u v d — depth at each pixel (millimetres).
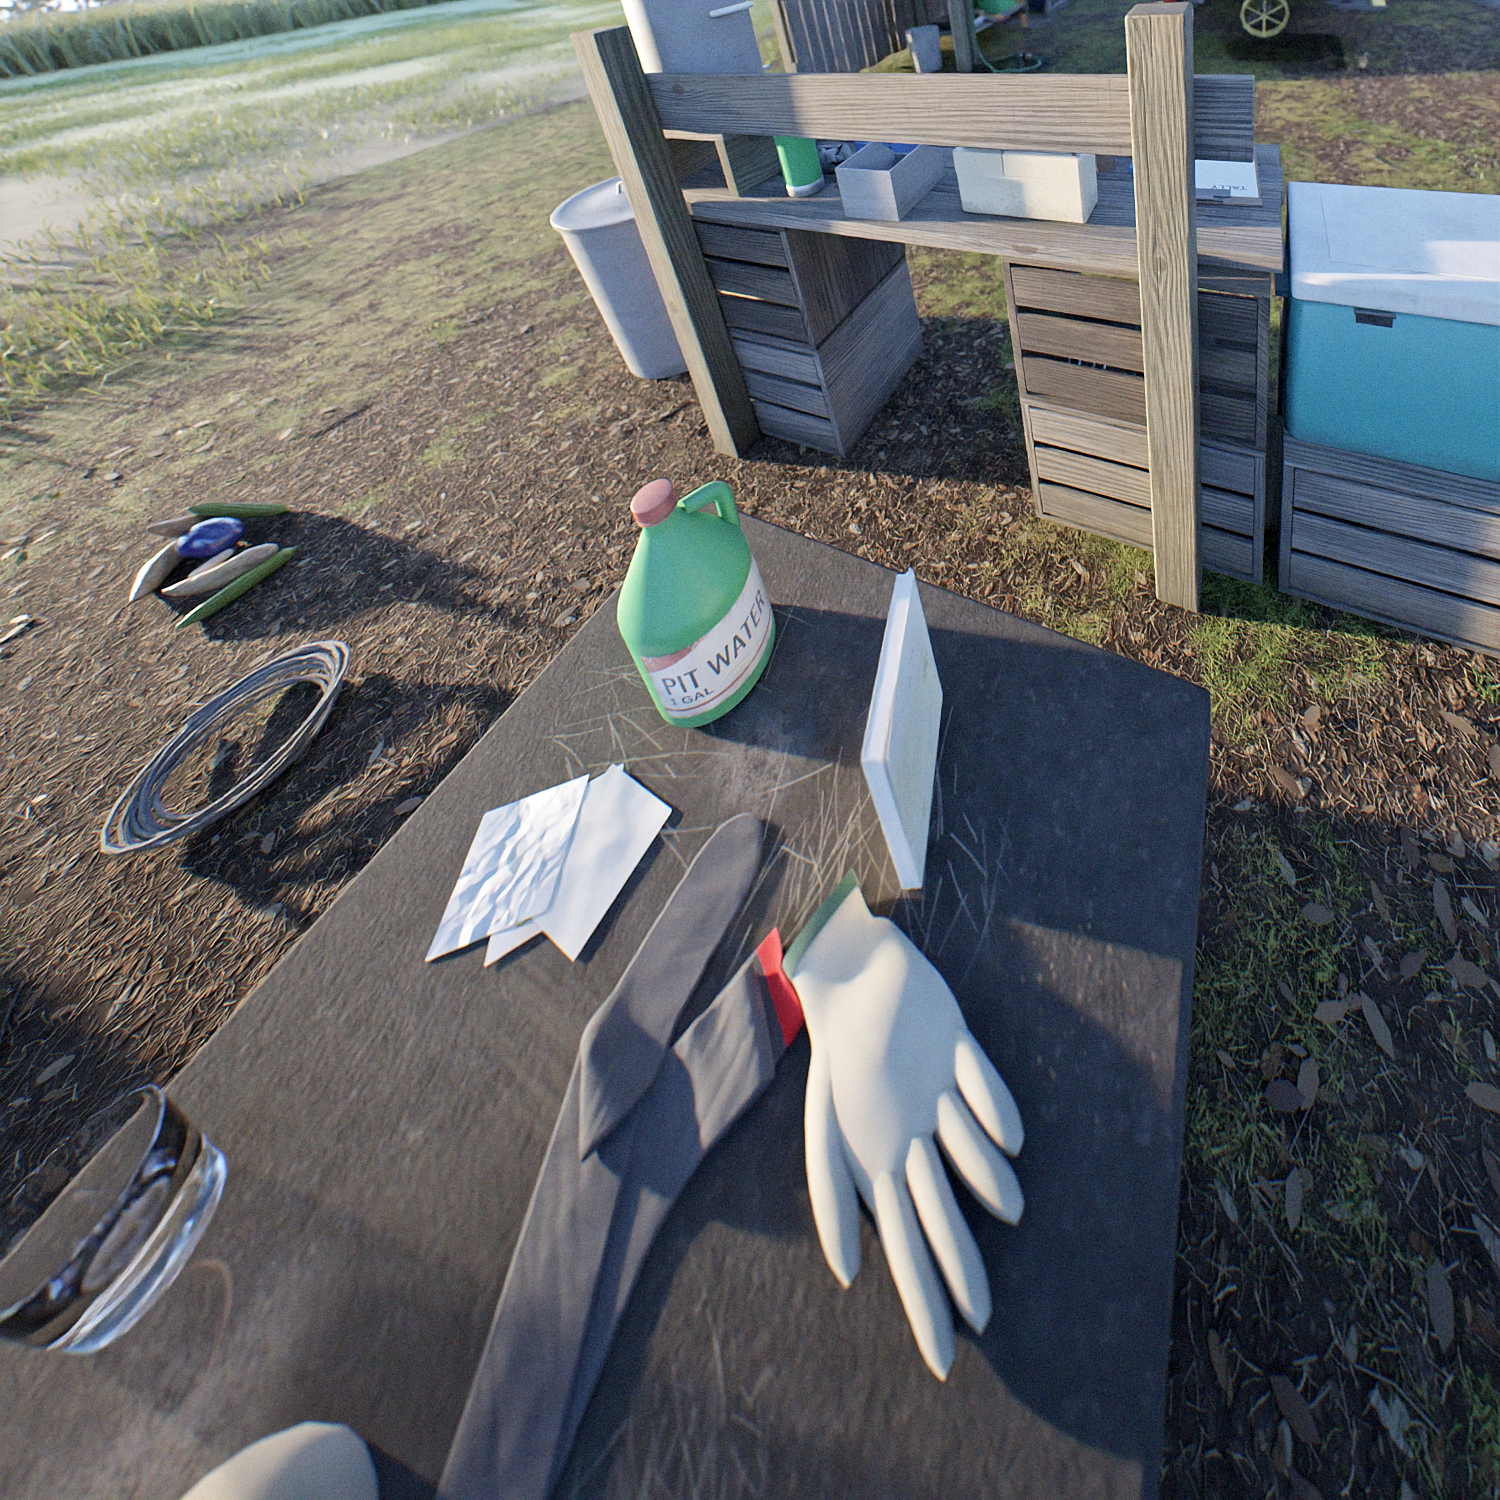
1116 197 1298
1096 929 547
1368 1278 626
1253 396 1233
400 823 1045
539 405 1972
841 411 1625
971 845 604
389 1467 381
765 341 1599
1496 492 1013
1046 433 1323
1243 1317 616
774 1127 474
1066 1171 445
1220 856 906
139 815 1072
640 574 681
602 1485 370
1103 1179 441
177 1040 854
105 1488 384
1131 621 1207
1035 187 1211
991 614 797
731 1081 488
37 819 1106
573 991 547
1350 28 5192
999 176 1235
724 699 717
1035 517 1431
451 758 1122
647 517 674
